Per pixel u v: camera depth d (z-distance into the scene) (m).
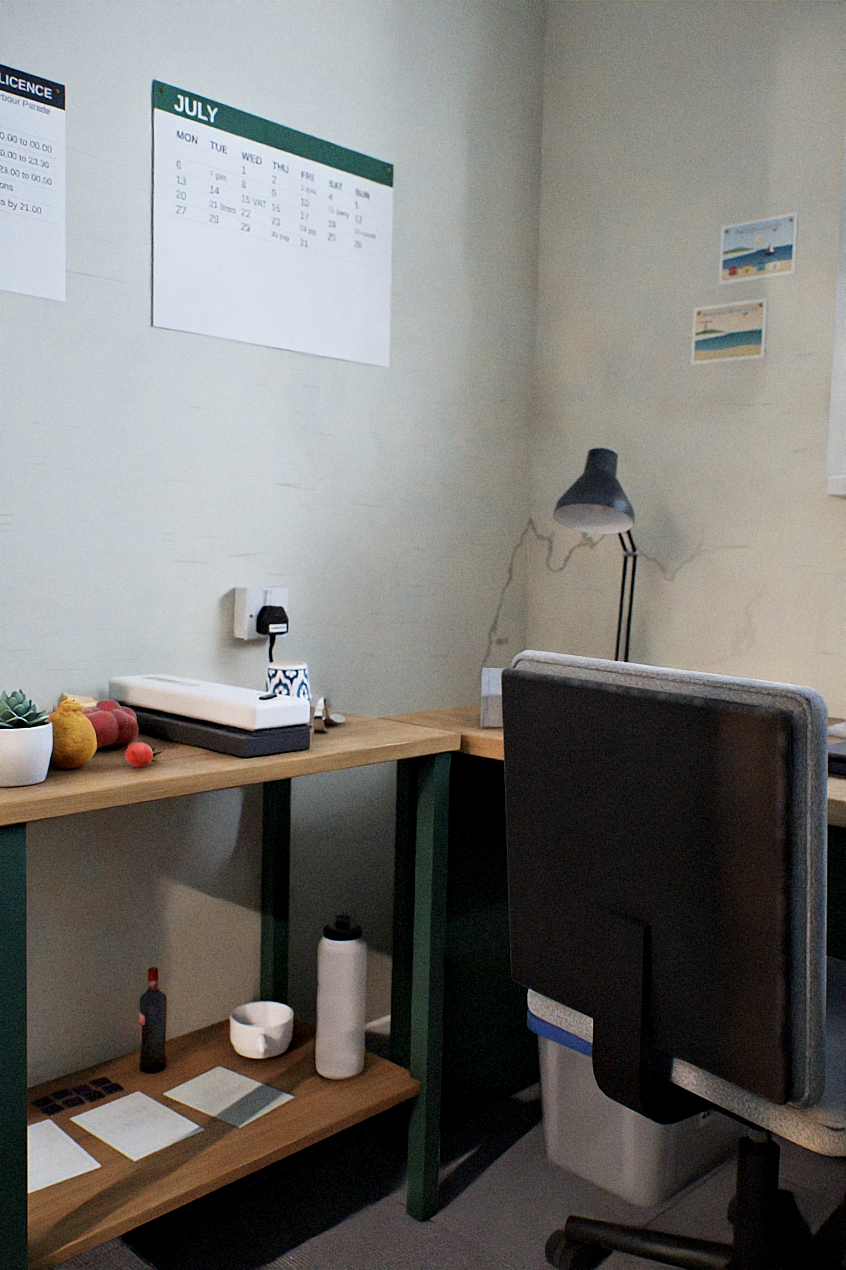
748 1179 1.448
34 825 1.670
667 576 2.212
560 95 2.335
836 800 1.332
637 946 1.239
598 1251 1.676
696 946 1.191
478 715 1.904
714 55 2.095
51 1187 1.419
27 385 1.609
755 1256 1.450
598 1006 1.290
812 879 1.106
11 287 1.578
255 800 1.963
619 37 2.233
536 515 2.426
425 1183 1.732
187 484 1.813
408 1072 1.751
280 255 1.905
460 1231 1.716
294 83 1.902
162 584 1.795
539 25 2.336
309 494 1.995
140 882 1.809
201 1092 1.668
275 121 1.880
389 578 2.152
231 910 1.944
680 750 1.176
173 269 1.760
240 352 1.867
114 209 1.684
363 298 2.045
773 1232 1.455
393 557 2.155
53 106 1.601
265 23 1.851
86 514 1.691
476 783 1.995
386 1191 1.816
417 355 2.159
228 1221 1.725
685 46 2.135
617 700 1.237
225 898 1.933
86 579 1.699
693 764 1.165
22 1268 1.254
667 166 2.173
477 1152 1.939
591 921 1.310
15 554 1.616
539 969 1.391
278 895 1.955
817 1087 1.138
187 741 1.537
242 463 1.887
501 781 2.044
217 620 1.876
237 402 1.870
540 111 2.359
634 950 1.243
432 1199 1.747
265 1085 1.694
